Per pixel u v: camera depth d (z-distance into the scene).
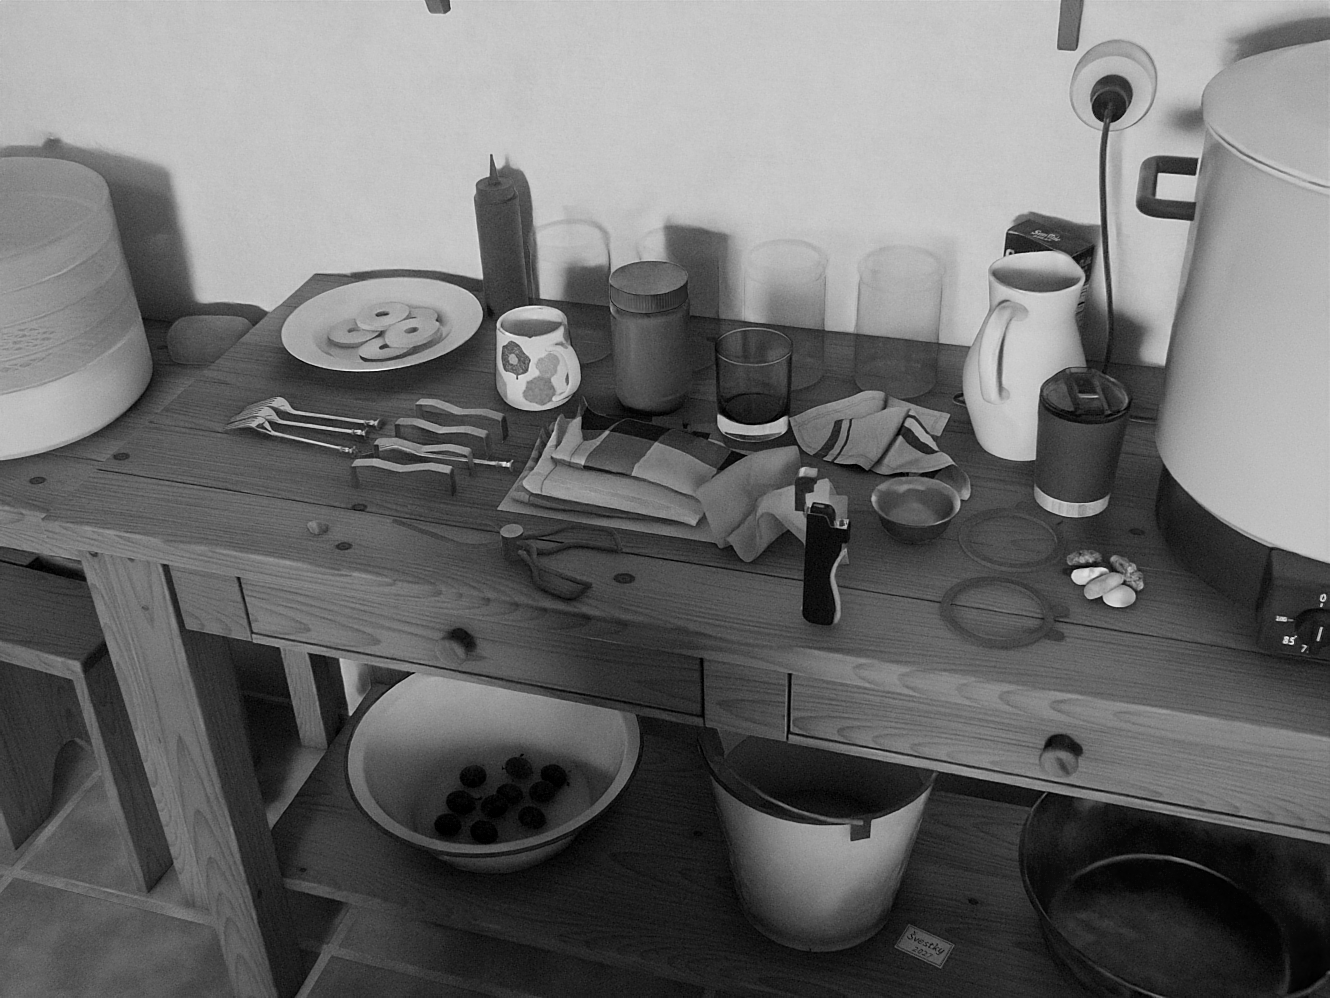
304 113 1.872
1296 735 1.213
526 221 1.860
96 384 1.832
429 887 1.910
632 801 2.020
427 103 1.812
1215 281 1.239
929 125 1.640
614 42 1.698
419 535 1.486
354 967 2.050
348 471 1.588
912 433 1.563
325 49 1.814
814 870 1.690
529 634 1.476
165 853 2.192
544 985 2.014
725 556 1.438
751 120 1.699
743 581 1.405
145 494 1.566
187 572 1.579
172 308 2.111
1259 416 1.230
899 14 1.585
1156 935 1.803
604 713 2.030
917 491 1.470
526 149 1.806
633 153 1.766
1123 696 1.255
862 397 1.627
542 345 1.628
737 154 1.727
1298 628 1.238
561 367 1.651
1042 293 1.446
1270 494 1.251
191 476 1.591
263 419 1.650
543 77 1.748
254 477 1.585
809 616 1.338
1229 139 1.176
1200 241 1.260
